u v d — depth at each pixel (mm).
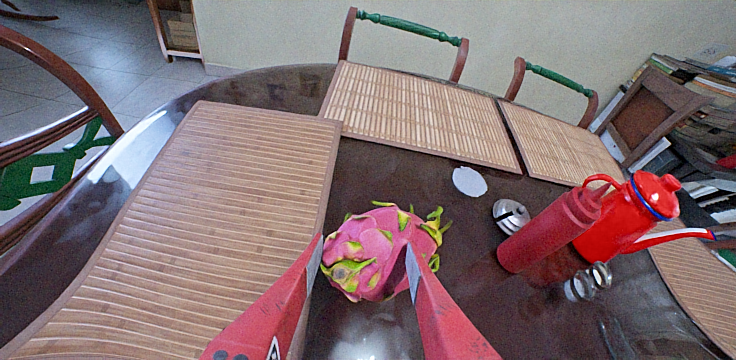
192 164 377
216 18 1389
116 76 1525
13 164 414
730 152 1012
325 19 1382
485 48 1407
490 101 705
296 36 1473
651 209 305
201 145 404
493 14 1249
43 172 990
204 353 66
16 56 1446
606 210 378
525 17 1225
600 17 1115
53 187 470
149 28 2034
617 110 1251
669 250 498
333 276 147
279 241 336
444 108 623
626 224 344
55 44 1620
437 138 542
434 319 99
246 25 1426
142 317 236
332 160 443
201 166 379
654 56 1164
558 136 683
